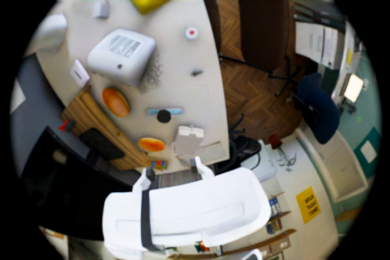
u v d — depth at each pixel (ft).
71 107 0.816
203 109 1.599
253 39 1.071
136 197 0.340
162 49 0.960
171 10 0.670
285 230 3.174
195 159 0.511
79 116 0.936
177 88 1.318
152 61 1.031
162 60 1.046
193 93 1.397
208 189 0.345
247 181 0.335
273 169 5.273
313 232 1.939
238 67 3.397
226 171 4.093
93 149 1.299
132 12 0.591
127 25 0.680
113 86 1.125
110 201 0.315
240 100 4.429
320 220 2.189
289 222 3.415
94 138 1.188
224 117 1.761
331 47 1.018
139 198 0.336
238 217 0.247
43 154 0.357
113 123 1.399
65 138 1.031
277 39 0.773
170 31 0.835
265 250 2.427
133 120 1.558
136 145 1.983
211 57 1.090
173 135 1.907
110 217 0.253
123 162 1.771
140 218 0.249
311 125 2.312
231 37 2.639
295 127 6.710
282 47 0.784
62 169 0.557
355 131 1.453
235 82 3.817
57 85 0.763
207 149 2.331
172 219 0.273
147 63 1.035
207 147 2.277
